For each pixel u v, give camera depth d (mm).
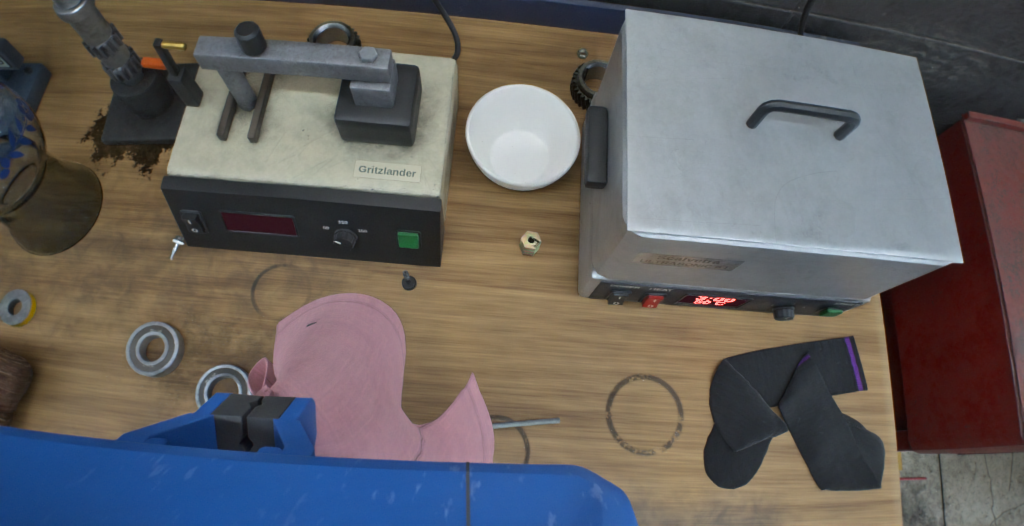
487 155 715
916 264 497
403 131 578
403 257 653
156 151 686
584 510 109
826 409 651
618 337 671
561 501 112
